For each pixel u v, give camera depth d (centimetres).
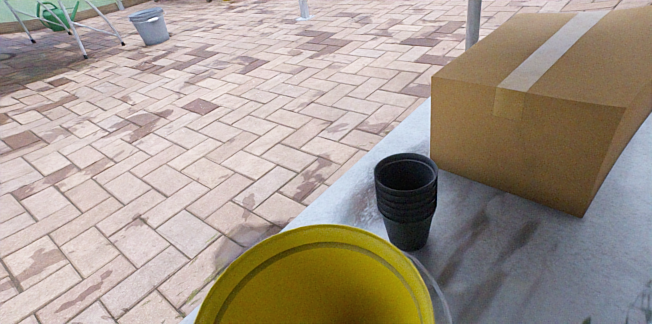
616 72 54.2
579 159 53.9
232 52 253.5
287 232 40.7
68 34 413.4
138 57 284.8
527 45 67.9
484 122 61.9
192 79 221.1
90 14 487.3
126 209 123.9
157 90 215.4
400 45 207.2
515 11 220.8
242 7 376.7
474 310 49.4
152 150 155.5
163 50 289.9
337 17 280.1
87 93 233.9
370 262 39.9
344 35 240.6
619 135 54.0
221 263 96.4
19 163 166.2
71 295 96.9
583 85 53.0
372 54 203.5
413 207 51.5
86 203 131.0
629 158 68.1
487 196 66.2
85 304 93.5
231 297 38.2
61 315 92.2
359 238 39.1
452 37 203.0
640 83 50.7
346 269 42.6
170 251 103.9
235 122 164.6
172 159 146.8
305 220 69.2
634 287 48.9
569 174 56.2
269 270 41.2
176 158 146.3
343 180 77.2
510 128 59.1
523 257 54.7
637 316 46.2
